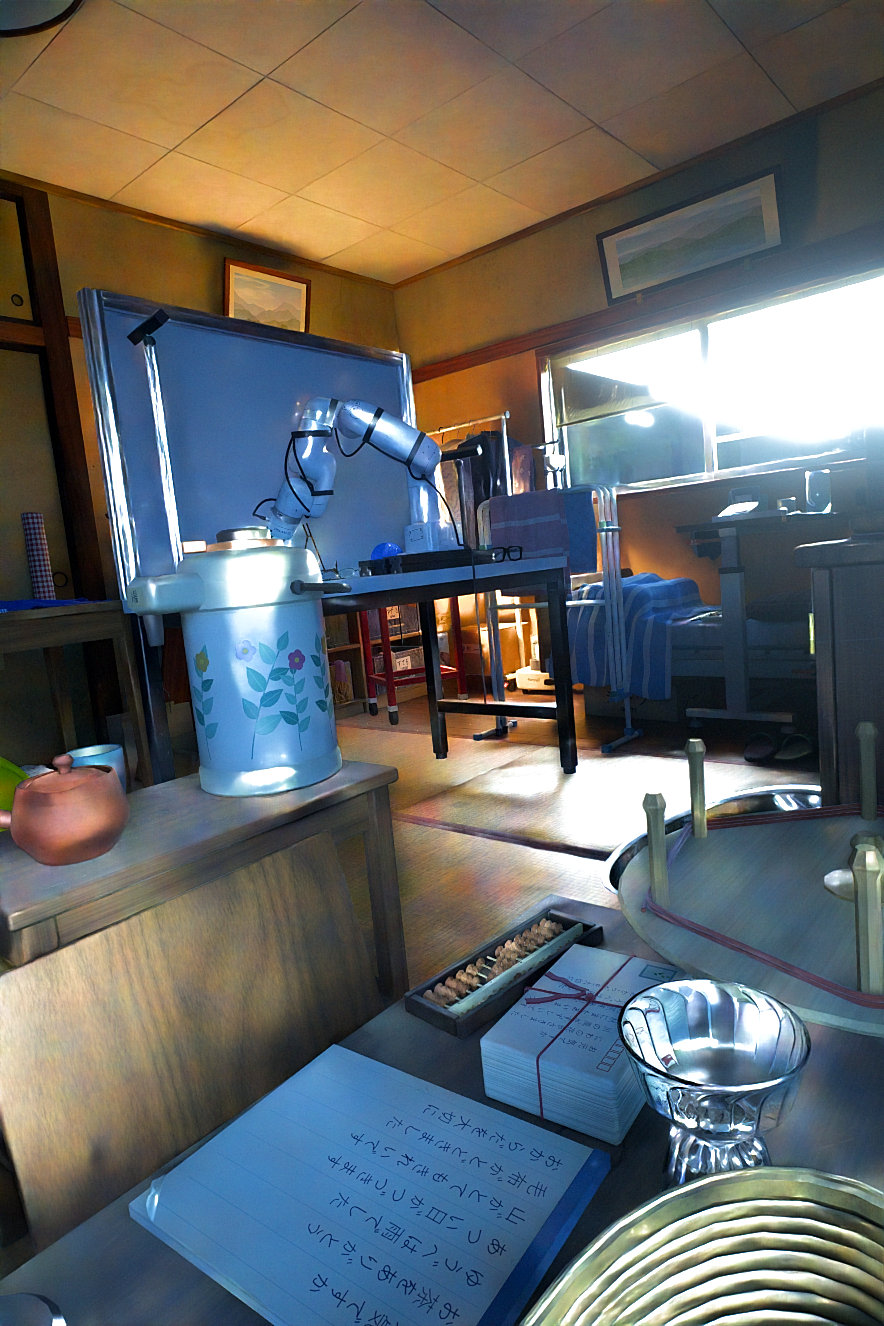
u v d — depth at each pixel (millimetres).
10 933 700
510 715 2652
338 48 2578
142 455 2029
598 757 2704
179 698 3410
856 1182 332
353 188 3533
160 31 2420
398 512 2772
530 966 693
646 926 596
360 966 907
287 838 916
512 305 4291
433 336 4671
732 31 2694
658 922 601
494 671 3127
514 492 4055
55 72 2562
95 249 3409
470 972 693
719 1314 337
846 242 3211
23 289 3195
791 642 2748
